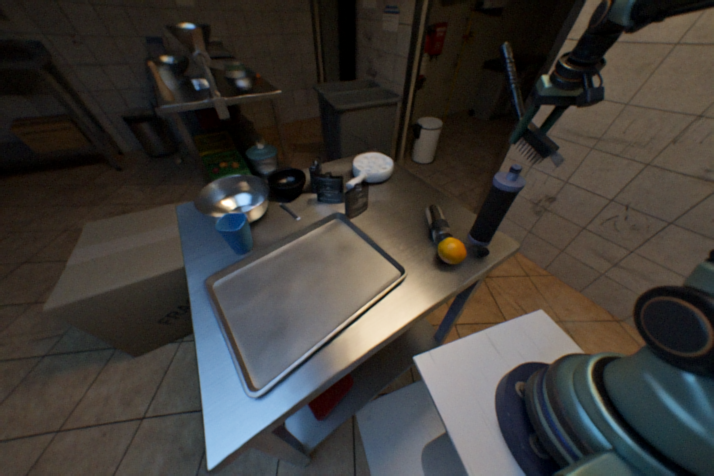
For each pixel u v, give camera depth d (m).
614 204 1.275
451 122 3.639
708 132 1.003
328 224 0.726
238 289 0.564
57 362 1.273
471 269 0.613
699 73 0.977
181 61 1.699
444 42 2.907
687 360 0.234
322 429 0.915
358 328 0.501
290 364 0.450
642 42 1.048
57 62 2.291
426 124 2.467
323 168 0.969
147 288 1.044
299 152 2.923
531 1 3.293
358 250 0.652
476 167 2.691
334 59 3.738
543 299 1.524
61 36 2.229
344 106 1.530
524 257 1.763
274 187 0.765
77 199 2.207
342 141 1.714
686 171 1.071
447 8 2.685
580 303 1.511
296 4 2.899
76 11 2.198
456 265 0.621
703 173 1.043
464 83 3.485
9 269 1.676
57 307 0.934
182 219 0.741
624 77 1.110
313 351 0.451
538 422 0.356
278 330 0.495
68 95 2.419
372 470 0.972
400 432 1.050
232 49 2.814
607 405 0.285
